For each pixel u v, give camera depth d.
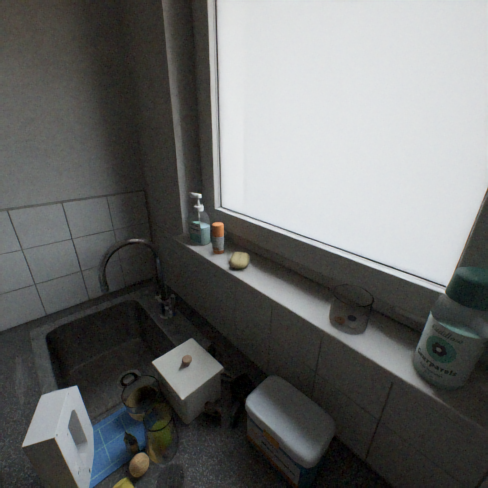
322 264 0.624
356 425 0.577
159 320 1.007
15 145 0.817
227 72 0.726
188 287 1.060
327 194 0.596
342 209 0.578
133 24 0.846
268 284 0.668
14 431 0.638
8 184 0.835
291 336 0.660
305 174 0.625
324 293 0.635
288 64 0.582
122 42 0.916
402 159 0.466
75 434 0.546
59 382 0.813
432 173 0.438
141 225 1.165
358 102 0.495
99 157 0.980
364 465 0.583
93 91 0.905
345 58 0.491
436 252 0.465
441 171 0.429
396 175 0.480
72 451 0.483
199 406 0.665
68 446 0.470
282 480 0.556
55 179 0.912
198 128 0.884
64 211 0.957
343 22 0.478
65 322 0.990
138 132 1.040
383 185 0.501
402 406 0.479
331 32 0.497
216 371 0.671
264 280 0.685
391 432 0.512
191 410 0.646
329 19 0.494
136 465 0.545
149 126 0.955
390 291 0.518
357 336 0.504
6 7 0.718
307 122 0.585
